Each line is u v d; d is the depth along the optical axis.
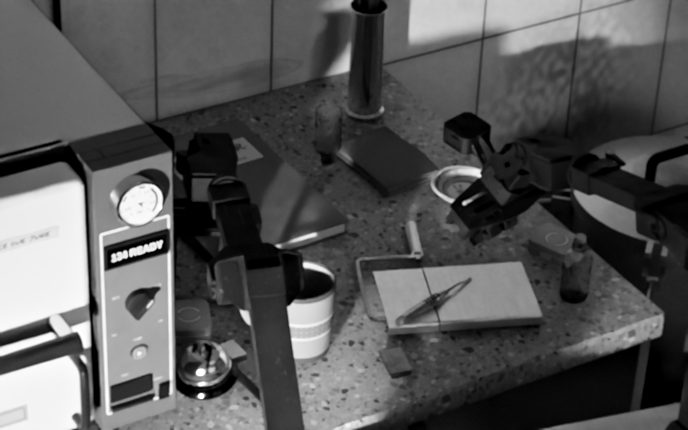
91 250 2.330
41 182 2.251
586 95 3.572
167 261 2.382
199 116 3.131
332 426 2.529
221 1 3.059
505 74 3.442
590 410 2.957
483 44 3.379
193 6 3.037
